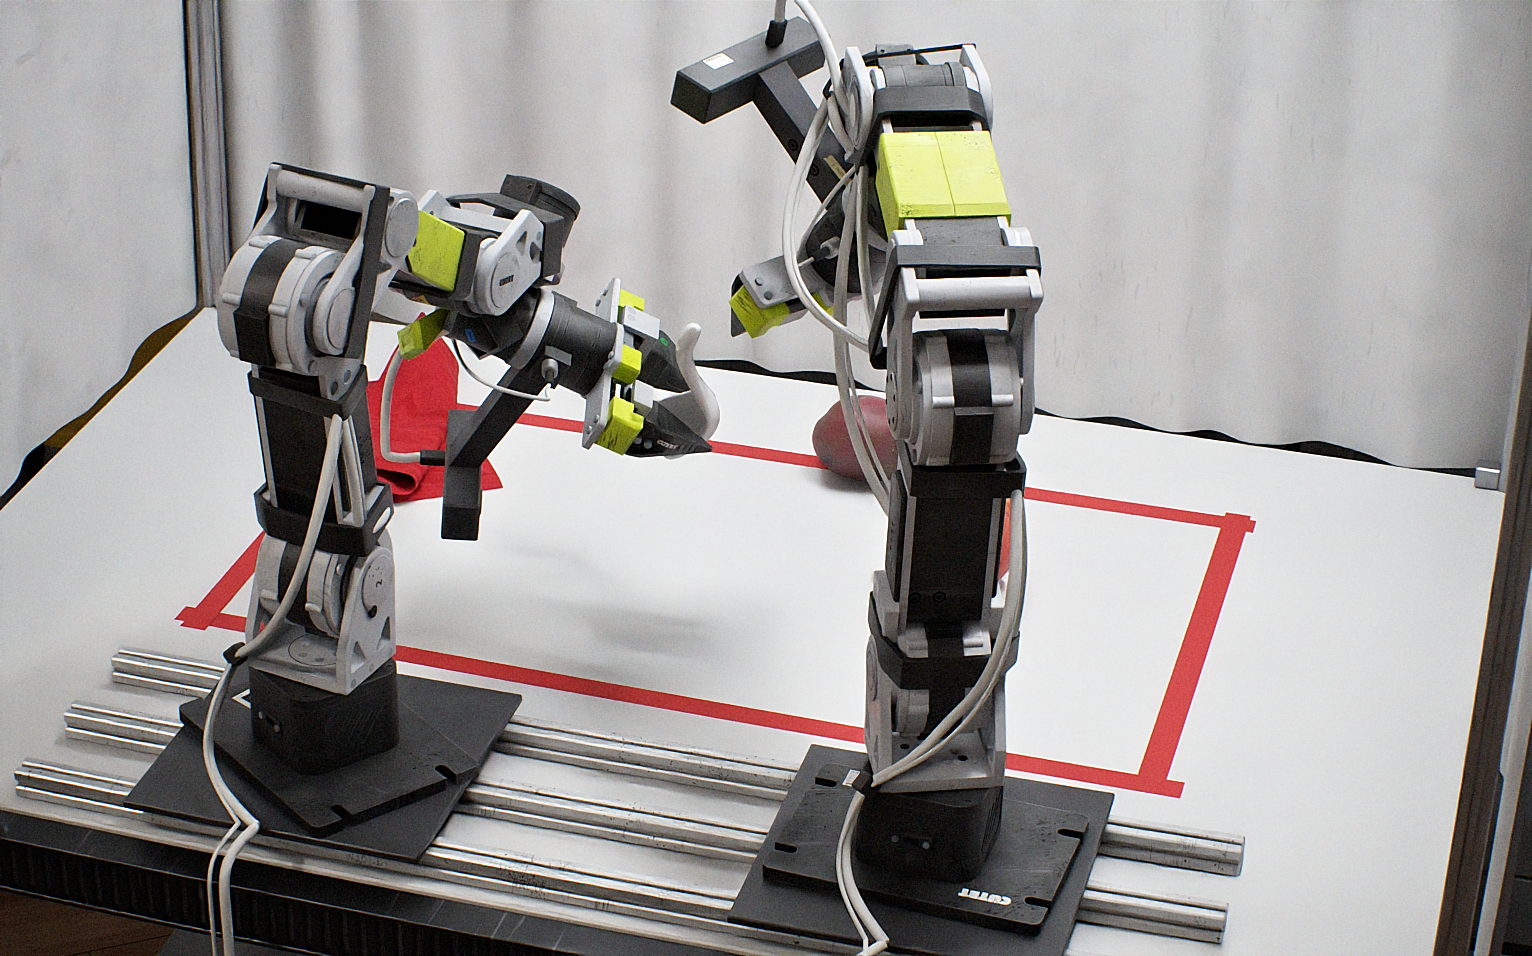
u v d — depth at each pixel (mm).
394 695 2058
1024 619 2309
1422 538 2430
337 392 1945
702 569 2364
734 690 2214
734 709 2191
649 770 2108
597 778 2111
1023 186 2537
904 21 2487
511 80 2617
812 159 1957
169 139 2657
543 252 2124
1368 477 2519
